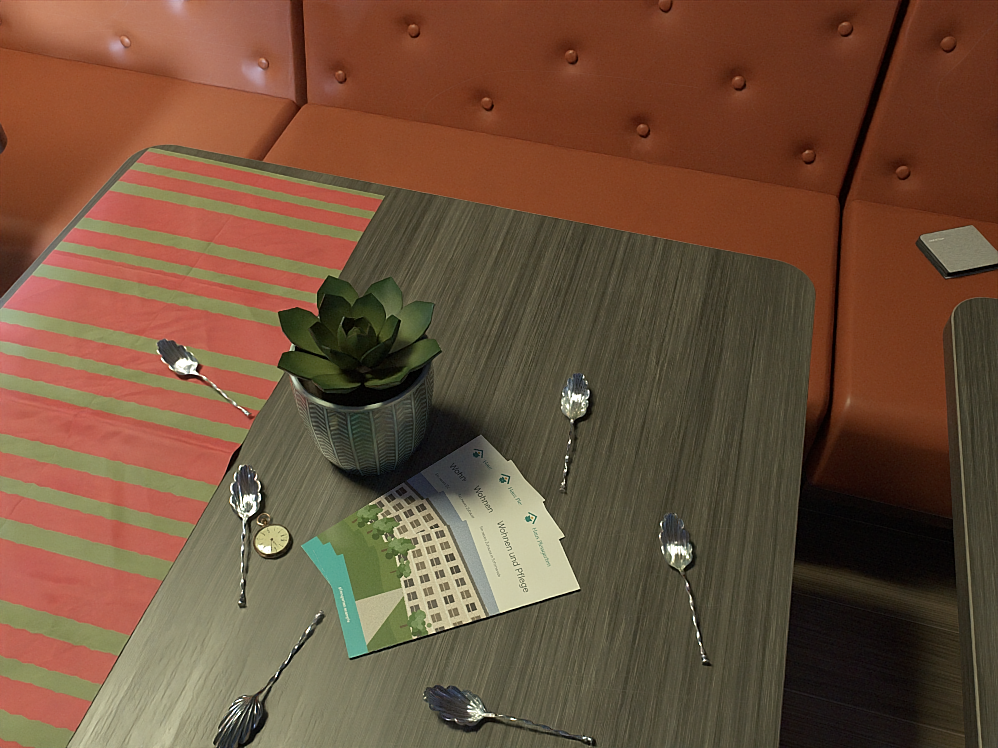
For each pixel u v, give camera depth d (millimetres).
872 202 1709
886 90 1607
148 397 978
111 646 797
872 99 1675
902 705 1544
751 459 940
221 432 950
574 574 852
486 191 1694
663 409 981
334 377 830
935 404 1386
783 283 1111
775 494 913
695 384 1004
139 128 1803
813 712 1534
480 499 901
